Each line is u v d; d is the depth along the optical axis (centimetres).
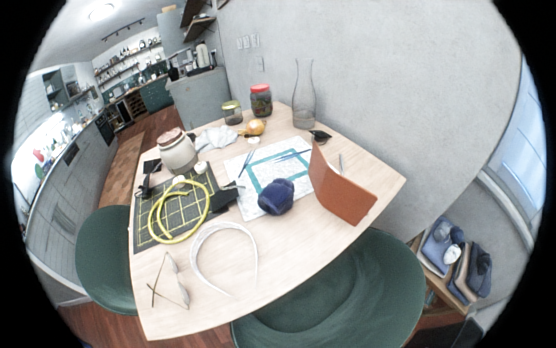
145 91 292.7
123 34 163.4
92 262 22.1
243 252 27.8
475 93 14.0
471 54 10.3
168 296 19.3
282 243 29.0
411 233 44.6
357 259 45.0
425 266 38.2
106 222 38.9
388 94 35.9
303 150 49.5
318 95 59.8
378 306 23.1
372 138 47.7
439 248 37.0
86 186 99.6
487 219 25.3
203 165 45.1
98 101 214.9
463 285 19.1
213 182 41.8
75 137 88.5
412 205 41.8
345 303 36.0
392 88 34.0
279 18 52.1
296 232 30.6
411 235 44.8
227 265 25.8
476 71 11.3
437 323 29.1
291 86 70.9
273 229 31.4
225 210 35.0
